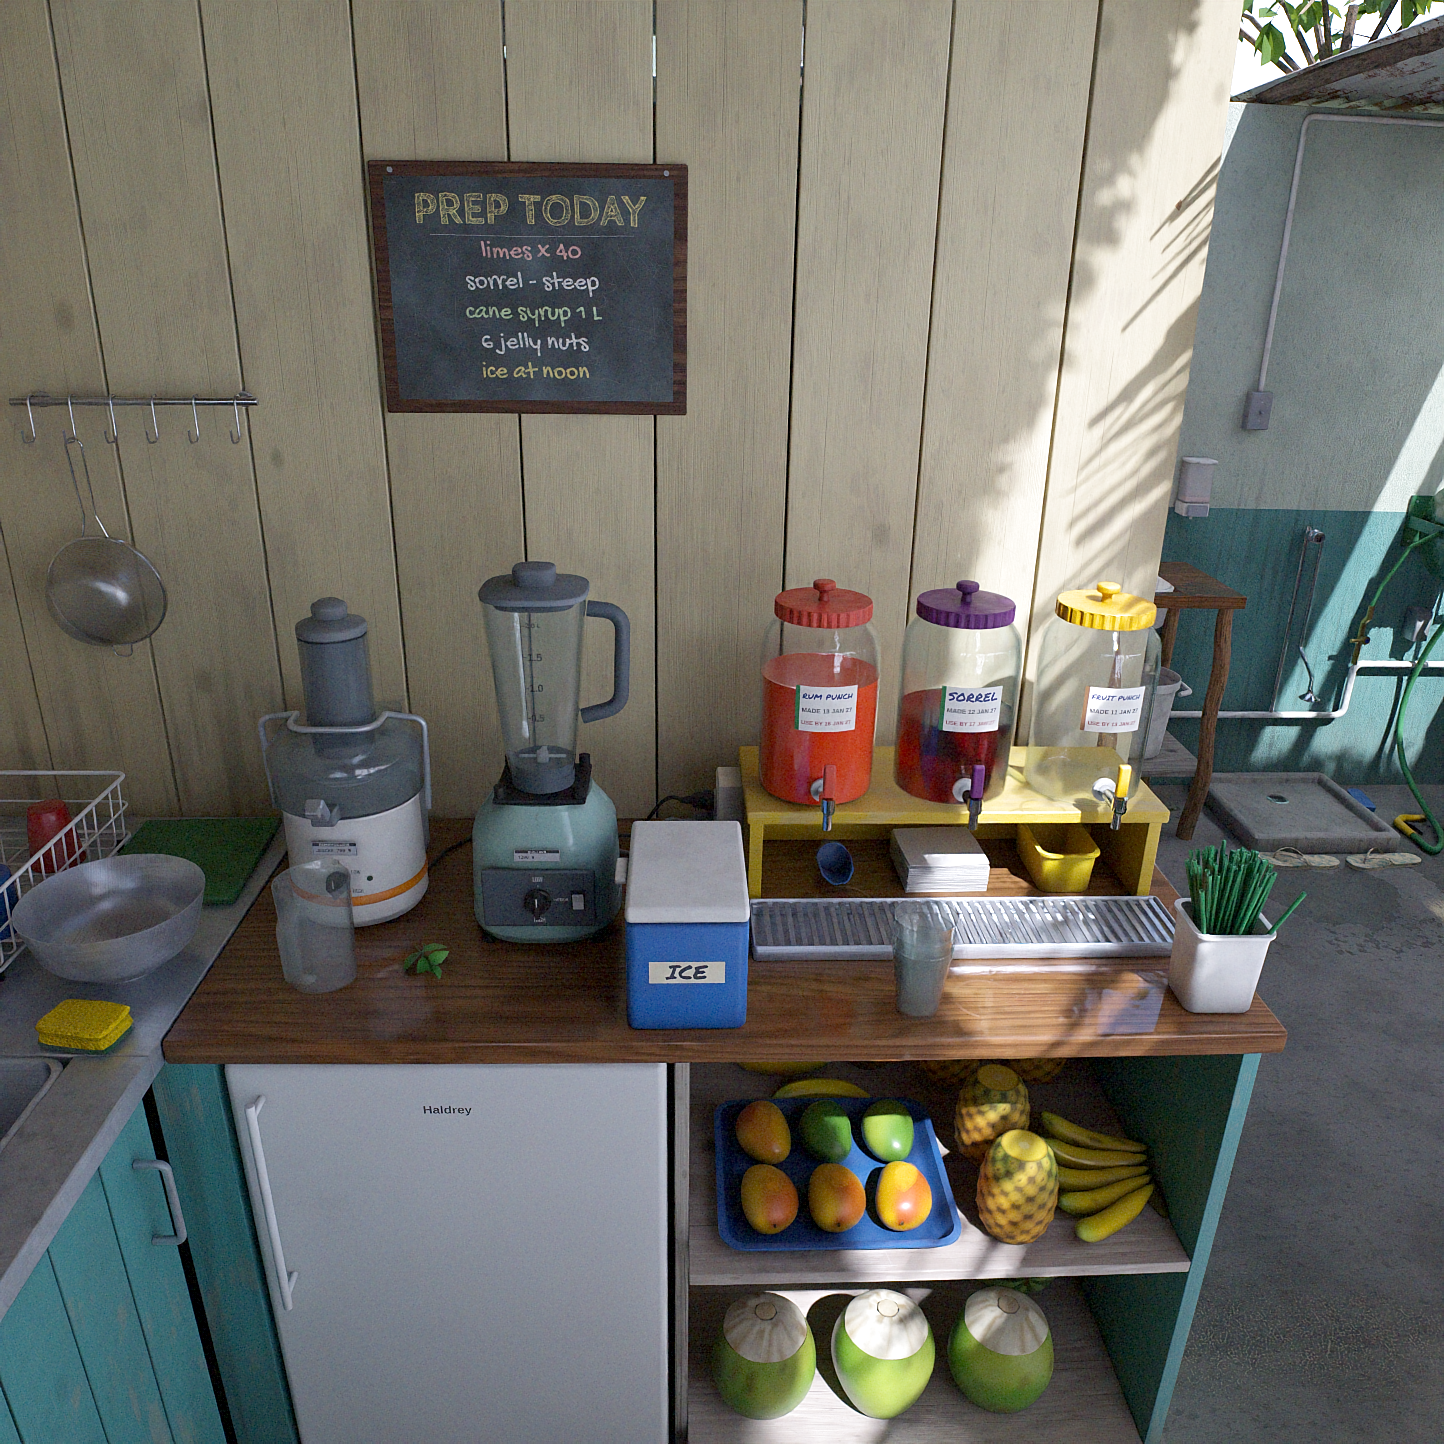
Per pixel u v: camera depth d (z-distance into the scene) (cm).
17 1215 106.5
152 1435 132.4
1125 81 152.1
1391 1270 212.1
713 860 140.5
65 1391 113.2
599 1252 149.9
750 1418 172.5
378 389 163.9
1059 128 154.3
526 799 148.1
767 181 155.6
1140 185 157.1
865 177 155.6
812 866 174.8
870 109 152.4
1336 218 348.3
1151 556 177.6
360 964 147.7
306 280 157.8
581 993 142.9
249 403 159.8
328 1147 141.6
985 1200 156.8
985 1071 170.6
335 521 170.8
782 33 148.7
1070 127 154.3
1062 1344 187.0
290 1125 140.0
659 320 160.4
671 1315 201.7
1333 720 413.5
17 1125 118.0
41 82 146.9
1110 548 176.9
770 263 159.6
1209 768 365.3
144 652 177.2
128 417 163.8
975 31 149.4
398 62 148.1
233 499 168.9
